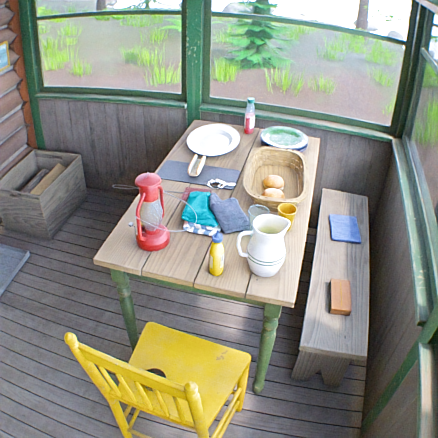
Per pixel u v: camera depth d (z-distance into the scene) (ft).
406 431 3.683
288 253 5.173
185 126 8.750
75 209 9.751
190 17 7.257
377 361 5.910
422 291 4.489
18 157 9.564
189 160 6.846
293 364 6.672
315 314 5.636
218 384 4.772
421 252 5.023
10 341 6.700
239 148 7.209
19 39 8.202
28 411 5.653
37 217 8.553
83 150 9.819
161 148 9.235
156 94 8.574
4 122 8.686
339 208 7.567
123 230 5.429
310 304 5.778
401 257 5.900
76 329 7.071
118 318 7.328
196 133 7.440
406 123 7.278
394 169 7.470
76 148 9.836
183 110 8.531
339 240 6.829
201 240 5.322
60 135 9.718
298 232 5.493
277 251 4.617
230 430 5.716
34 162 9.852
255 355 6.815
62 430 5.484
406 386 4.190
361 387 6.268
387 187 7.946
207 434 4.114
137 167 9.718
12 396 5.822
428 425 3.145
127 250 5.135
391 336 5.479
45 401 5.852
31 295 7.610
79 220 9.474
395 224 6.712
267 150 7.185
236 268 4.950
